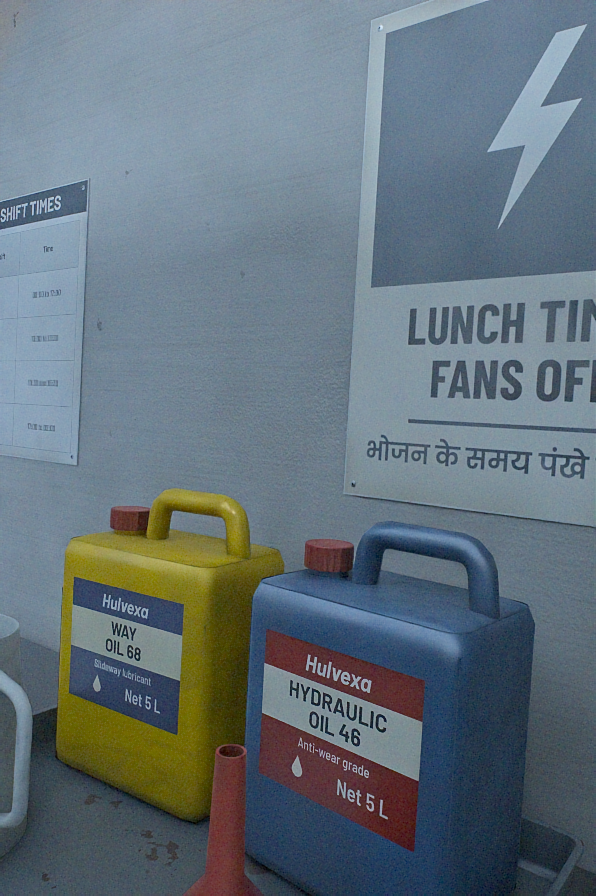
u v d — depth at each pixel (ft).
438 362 2.265
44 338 3.568
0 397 3.813
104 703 2.137
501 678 1.579
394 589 1.769
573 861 1.721
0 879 1.715
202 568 1.950
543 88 2.063
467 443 2.205
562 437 2.031
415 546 1.700
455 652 1.449
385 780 1.545
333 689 1.640
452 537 1.641
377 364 2.400
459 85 2.221
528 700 1.710
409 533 1.714
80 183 3.389
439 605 1.638
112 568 2.118
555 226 2.043
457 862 1.477
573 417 2.013
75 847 1.855
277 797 1.757
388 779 1.540
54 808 2.028
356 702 1.597
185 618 1.960
